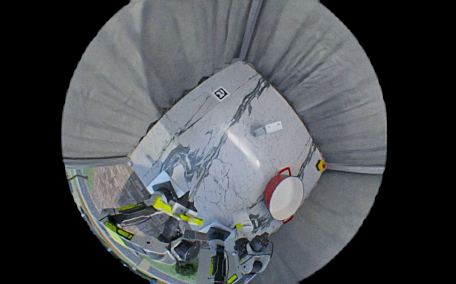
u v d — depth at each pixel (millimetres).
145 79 258
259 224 471
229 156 511
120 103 229
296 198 444
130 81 216
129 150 436
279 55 379
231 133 524
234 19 242
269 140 534
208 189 485
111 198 1024
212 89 546
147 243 88
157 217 1144
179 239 142
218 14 191
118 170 1169
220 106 537
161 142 495
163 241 121
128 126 337
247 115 541
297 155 536
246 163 512
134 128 384
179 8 96
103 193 979
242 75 570
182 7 97
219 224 449
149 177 465
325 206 307
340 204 199
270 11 163
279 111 559
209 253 900
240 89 557
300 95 471
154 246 86
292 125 555
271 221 477
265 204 447
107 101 164
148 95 348
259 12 201
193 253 119
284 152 532
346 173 299
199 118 523
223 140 518
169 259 83
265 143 530
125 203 1086
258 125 539
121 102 230
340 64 127
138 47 139
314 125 492
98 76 74
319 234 177
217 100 540
